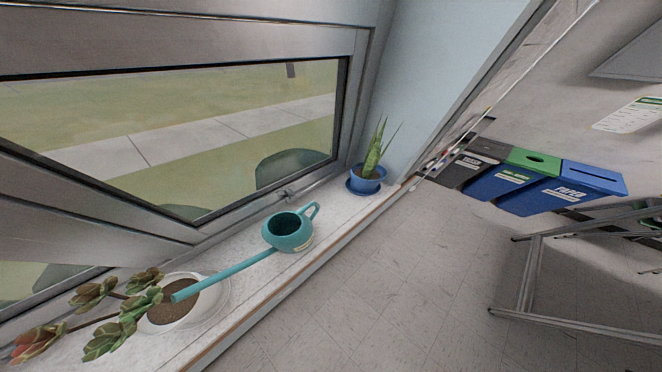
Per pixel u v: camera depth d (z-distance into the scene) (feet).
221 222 1.183
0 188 0.456
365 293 3.471
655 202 3.612
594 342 2.992
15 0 0.316
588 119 3.640
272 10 0.550
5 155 0.430
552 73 3.524
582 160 4.118
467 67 0.842
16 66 0.358
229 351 2.793
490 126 4.789
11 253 0.565
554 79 3.560
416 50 0.921
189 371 1.642
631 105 3.213
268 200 1.384
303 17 0.620
